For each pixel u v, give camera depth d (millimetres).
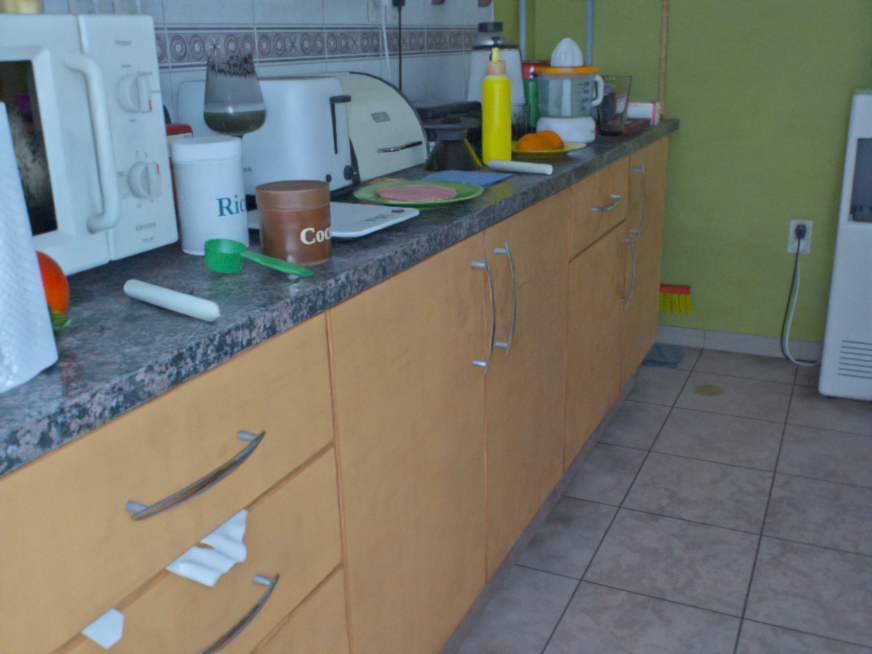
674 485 2212
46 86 830
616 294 2193
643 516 2073
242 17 1644
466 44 2574
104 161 855
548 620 1710
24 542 620
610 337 2187
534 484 1740
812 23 2723
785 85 2810
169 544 764
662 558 1903
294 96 1267
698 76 2918
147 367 676
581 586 1814
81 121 868
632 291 2210
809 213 2894
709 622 1689
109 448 686
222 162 996
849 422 2538
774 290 3017
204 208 1003
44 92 831
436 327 1226
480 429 1429
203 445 792
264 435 839
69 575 662
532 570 1874
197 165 988
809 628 1661
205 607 820
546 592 1798
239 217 1029
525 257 1534
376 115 1591
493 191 1401
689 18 2876
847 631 1648
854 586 1783
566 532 2015
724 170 2972
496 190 1410
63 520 651
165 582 765
